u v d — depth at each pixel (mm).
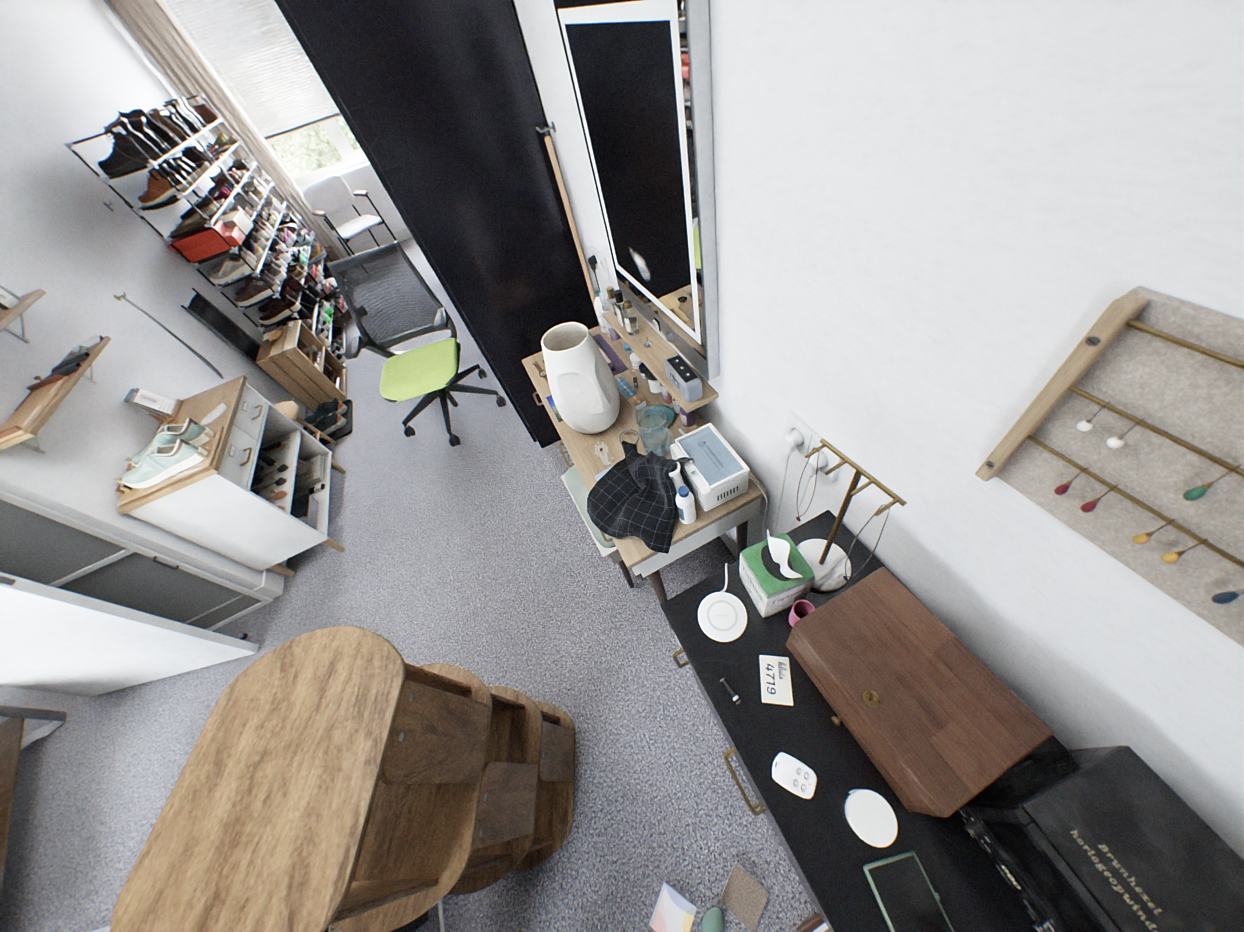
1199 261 294
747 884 1190
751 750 660
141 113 2467
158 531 1734
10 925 1490
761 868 1216
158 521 1708
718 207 777
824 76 478
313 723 703
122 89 2983
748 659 741
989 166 377
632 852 1291
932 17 366
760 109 583
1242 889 390
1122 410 351
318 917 546
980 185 390
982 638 666
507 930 1238
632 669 1617
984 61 348
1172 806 430
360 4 1096
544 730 1266
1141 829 424
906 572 768
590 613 1787
